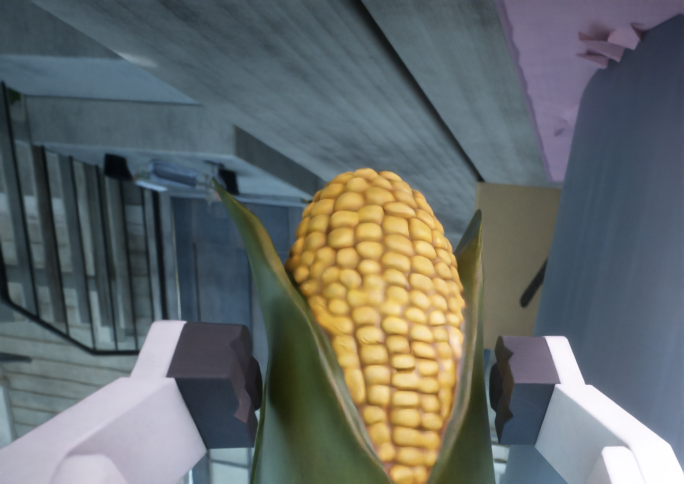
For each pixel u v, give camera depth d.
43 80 1.879
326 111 0.272
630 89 0.174
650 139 0.167
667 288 0.165
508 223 0.371
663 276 0.166
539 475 0.216
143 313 2.913
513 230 0.371
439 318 0.100
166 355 0.081
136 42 0.222
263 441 0.108
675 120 0.160
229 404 0.085
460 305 0.107
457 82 0.222
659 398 0.170
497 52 0.195
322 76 0.232
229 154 1.949
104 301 2.706
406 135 0.293
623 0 0.155
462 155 0.322
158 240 2.700
